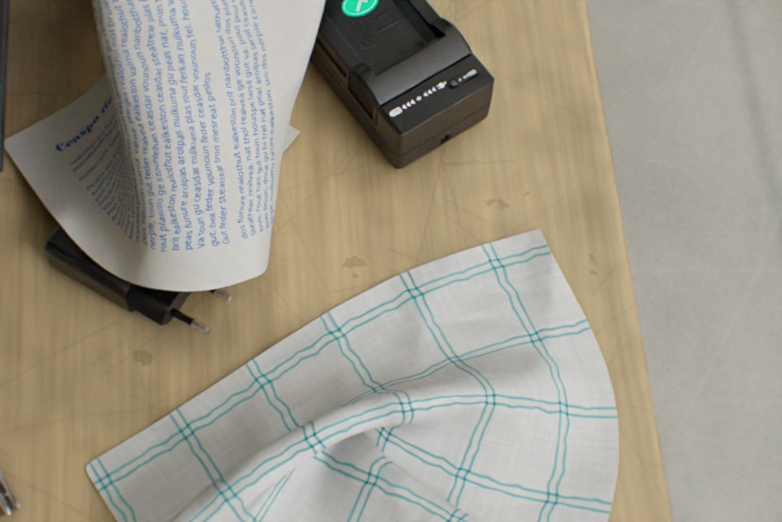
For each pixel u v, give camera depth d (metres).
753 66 1.776
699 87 1.761
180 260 0.591
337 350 0.634
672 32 1.795
